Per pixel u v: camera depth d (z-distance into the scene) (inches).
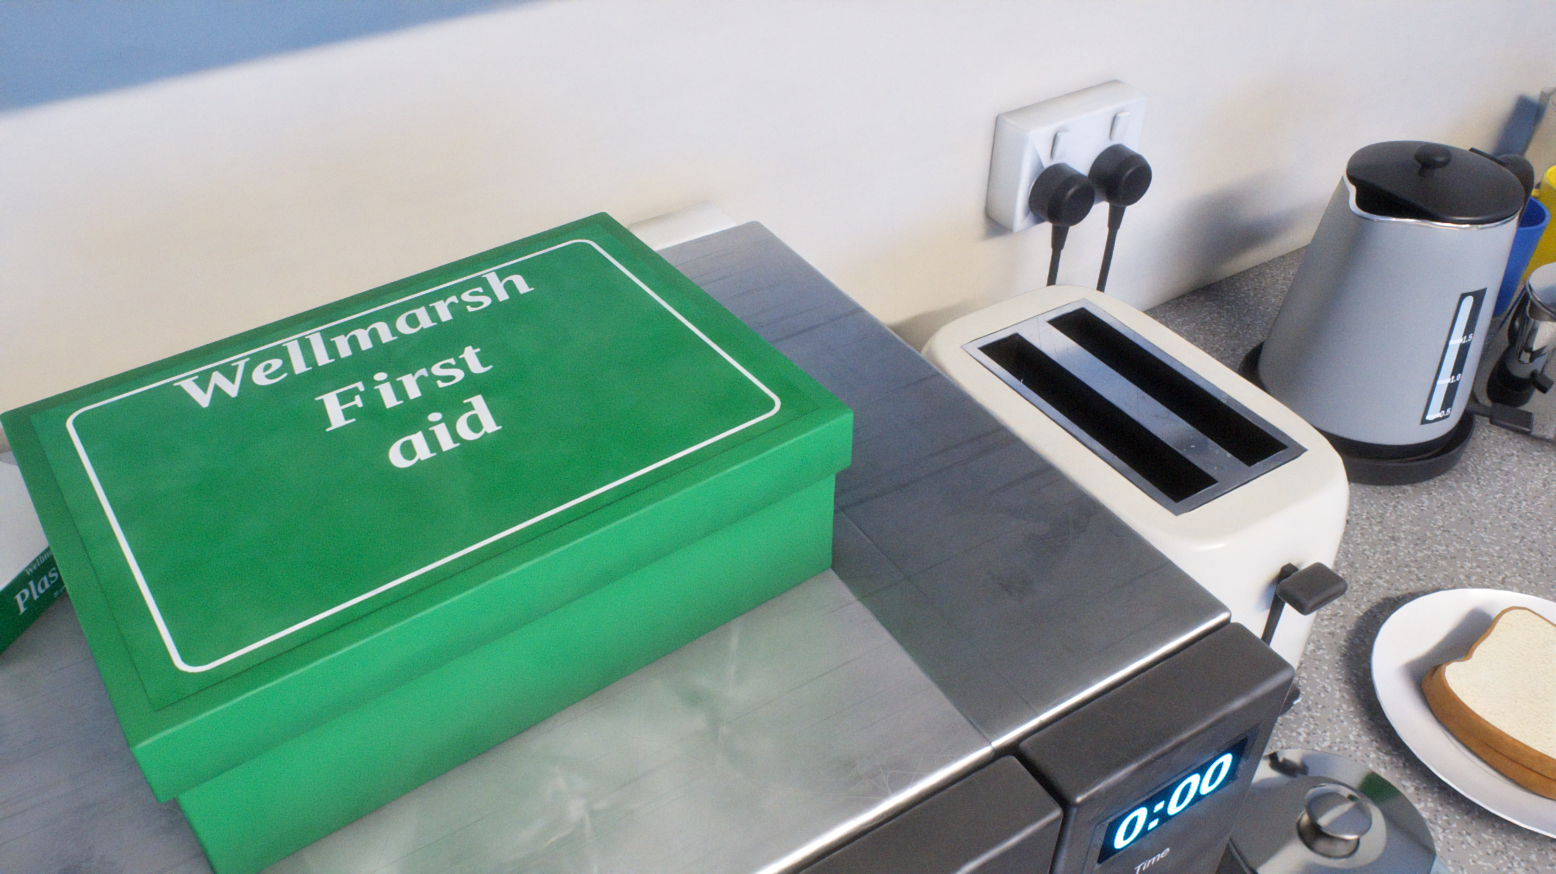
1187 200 43.30
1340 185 36.23
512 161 28.56
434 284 20.04
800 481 17.62
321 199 26.63
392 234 27.96
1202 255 45.65
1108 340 31.79
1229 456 27.58
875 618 18.74
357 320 19.26
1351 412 37.34
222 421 17.35
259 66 24.47
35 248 24.11
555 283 20.06
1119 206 37.71
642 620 17.40
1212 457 27.55
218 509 15.97
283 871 15.51
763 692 17.65
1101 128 36.63
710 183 31.91
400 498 16.12
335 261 27.58
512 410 17.53
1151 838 18.63
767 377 18.11
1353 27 42.94
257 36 24.15
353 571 15.12
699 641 18.38
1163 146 40.95
